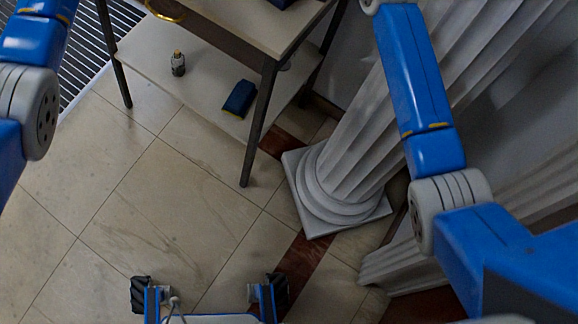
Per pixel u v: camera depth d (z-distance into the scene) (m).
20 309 1.202
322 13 0.917
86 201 1.379
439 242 0.445
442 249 0.435
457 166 0.518
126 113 1.515
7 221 1.297
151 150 1.482
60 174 1.393
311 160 1.393
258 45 0.762
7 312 1.187
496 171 0.902
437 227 0.445
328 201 1.352
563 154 0.567
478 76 0.683
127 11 1.668
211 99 1.201
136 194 1.419
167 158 1.482
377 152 1.031
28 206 1.331
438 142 0.525
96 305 1.265
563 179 0.548
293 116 1.618
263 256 1.419
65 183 1.386
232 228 1.435
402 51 0.552
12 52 0.377
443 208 0.482
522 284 0.196
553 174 0.579
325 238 1.474
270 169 1.530
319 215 1.407
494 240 0.357
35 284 1.245
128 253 1.345
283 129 1.593
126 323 1.264
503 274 0.212
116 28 1.630
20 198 1.335
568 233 0.228
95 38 1.599
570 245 0.211
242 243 1.423
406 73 0.548
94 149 1.447
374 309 1.412
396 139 0.937
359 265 1.459
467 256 0.355
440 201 0.480
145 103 1.541
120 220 1.379
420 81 0.547
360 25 1.195
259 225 1.454
